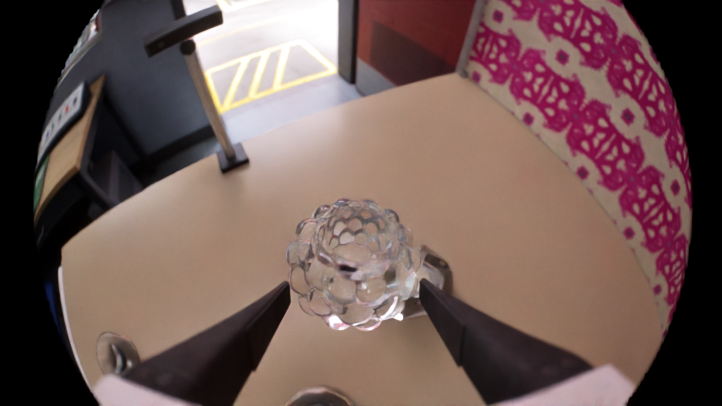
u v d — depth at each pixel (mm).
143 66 953
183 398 50
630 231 455
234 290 388
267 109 1714
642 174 383
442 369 344
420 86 701
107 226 420
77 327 286
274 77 1931
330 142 564
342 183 508
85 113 633
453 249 448
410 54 1240
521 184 537
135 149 1193
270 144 553
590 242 468
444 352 357
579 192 541
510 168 560
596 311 384
